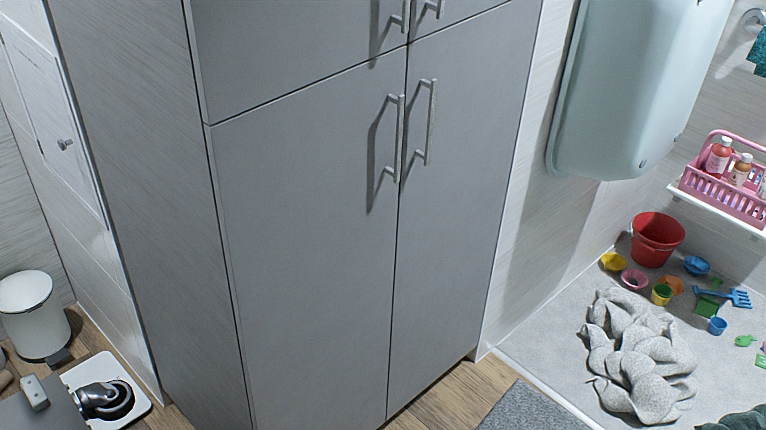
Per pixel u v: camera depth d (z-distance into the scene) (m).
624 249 2.632
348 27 1.053
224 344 1.349
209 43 0.888
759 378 2.184
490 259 1.876
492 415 2.043
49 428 1.395
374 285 1.497
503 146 1.605
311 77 1.049
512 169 1.698
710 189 2.060
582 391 2.125
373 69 1.142
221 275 1.186
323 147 1.150
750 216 2.005
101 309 2.088
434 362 1.954
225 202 1.050
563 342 2.271
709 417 2.067
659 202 2.610
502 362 2.202
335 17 1.023
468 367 2.182
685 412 2.078
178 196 1.170
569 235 2.237
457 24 1.246
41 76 1.428
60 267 2.225
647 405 2.031
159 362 1.852
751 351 2.268
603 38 1.538
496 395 2.104
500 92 1.473
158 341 1.752
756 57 2.030
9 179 1.955
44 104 1.509
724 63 2.201
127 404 1.496
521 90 1.534
